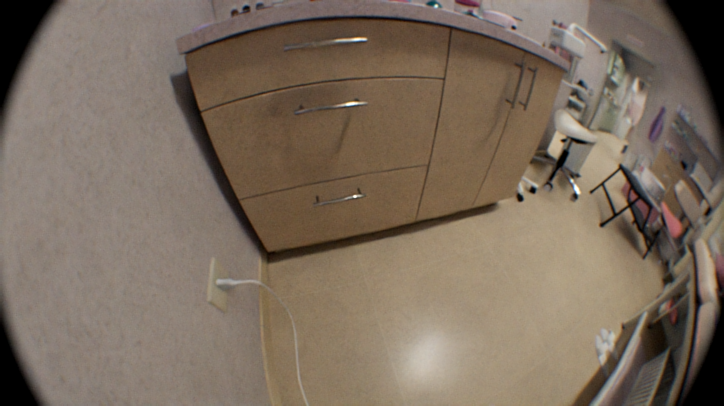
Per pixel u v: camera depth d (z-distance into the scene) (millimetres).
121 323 135
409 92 479
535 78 446
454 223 1007
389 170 657
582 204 1095
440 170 706
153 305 210
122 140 180
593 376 378
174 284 280
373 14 310
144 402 104
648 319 379
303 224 727
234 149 468
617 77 1831
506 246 902
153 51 207
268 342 615
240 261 616
